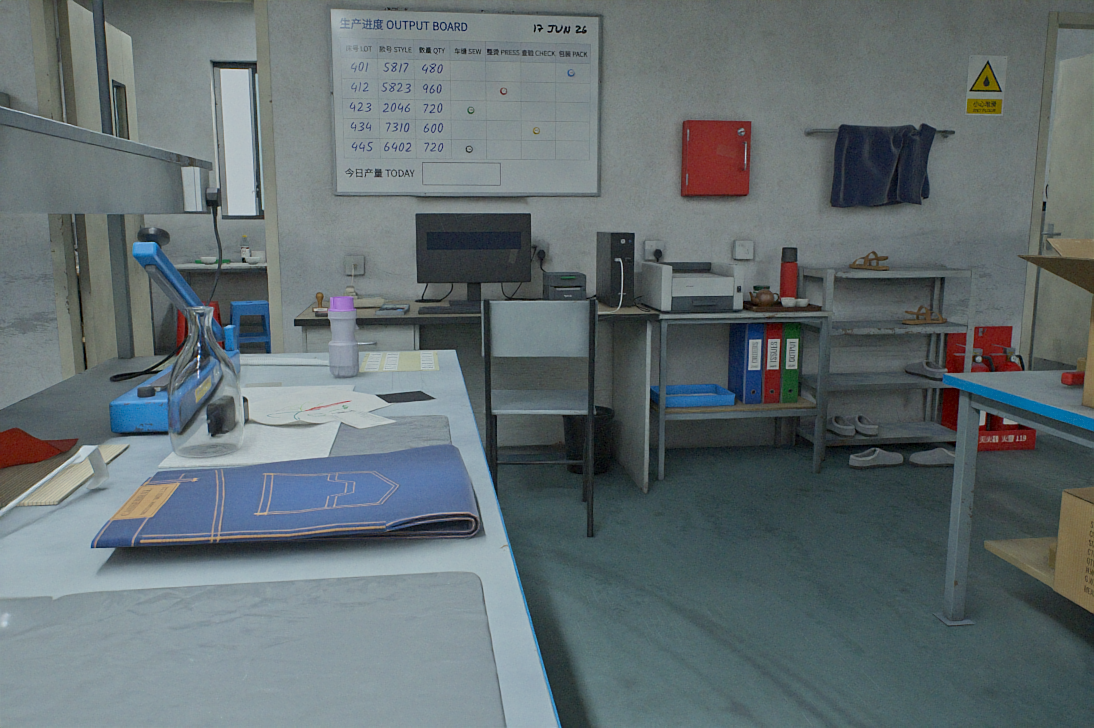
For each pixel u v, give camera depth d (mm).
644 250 4126
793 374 3917
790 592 2662
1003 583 2727
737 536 3128
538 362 4092
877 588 2691
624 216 4100
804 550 2997
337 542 889
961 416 2390
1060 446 4351
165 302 7456
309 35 3784
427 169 3928
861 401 4416
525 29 3891
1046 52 4256
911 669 2209
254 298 7553
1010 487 3693
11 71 3646
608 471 3926
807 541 3080
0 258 3754
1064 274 1900
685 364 4256
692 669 2210
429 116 3893
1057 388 2200
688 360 4255
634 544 3052
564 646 2328
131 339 2042
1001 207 4355
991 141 4293
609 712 2018
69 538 900
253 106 7422
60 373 3862
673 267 3991
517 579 799
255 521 863
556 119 3972
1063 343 5366
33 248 3766
